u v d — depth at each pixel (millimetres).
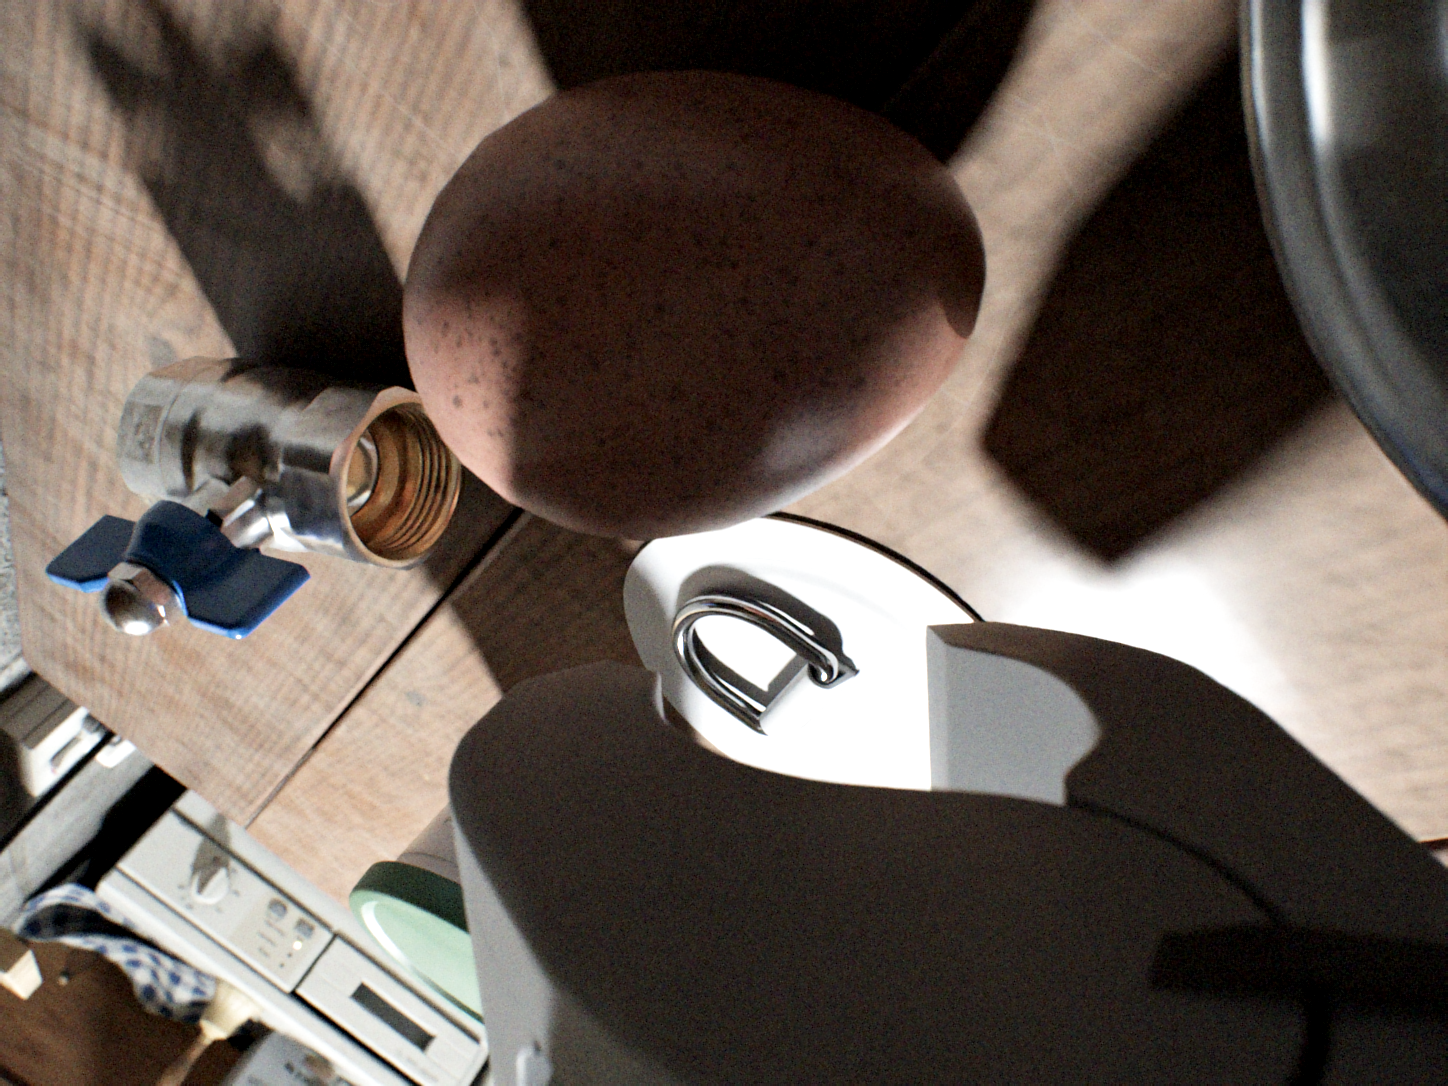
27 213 251
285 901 1471
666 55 143
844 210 105
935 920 73
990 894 75
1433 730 160
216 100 192
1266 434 140
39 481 371
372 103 175
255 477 208
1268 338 131
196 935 1402
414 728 362
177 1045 1733
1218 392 139
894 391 114
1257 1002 62
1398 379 88
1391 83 87
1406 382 88
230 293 233
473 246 114
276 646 371
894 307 107
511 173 114
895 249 106
